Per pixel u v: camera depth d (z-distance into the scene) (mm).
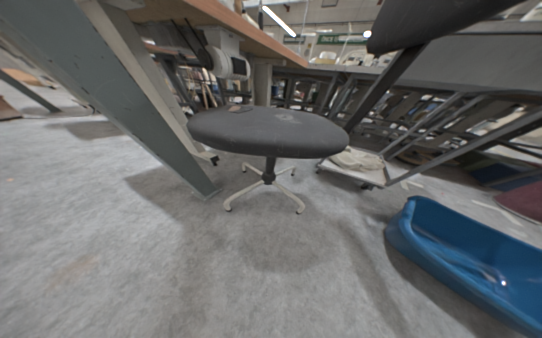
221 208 527
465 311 343
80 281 308
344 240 472
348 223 537
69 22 141
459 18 123
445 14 131
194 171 418
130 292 302
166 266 350
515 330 293
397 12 186
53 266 324
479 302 309
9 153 658
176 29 410
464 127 1217
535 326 227
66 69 154
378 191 751
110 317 269
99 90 182
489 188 940
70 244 366
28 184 517
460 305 352
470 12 116
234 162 835
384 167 732
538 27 210
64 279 307
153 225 438
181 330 266
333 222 533
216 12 321
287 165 881
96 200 492
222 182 660
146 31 464
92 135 918
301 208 479
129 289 306
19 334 241
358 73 802
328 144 182
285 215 534
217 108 289
